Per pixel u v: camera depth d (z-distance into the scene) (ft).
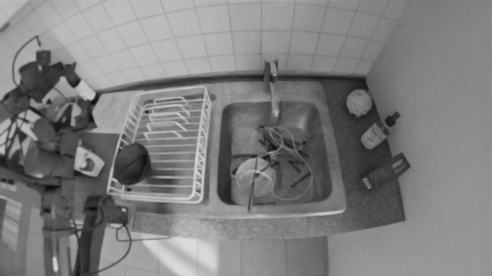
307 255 4.013
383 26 1.584
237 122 2.545
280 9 1.537
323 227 1.608
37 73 0.893
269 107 2.289
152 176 1.819
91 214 1.152
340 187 1.750
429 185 1.312
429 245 1.202
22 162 1.813
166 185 1.727
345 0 1.385
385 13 1.431
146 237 4.120
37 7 0.847
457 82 0.943
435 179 1.242
